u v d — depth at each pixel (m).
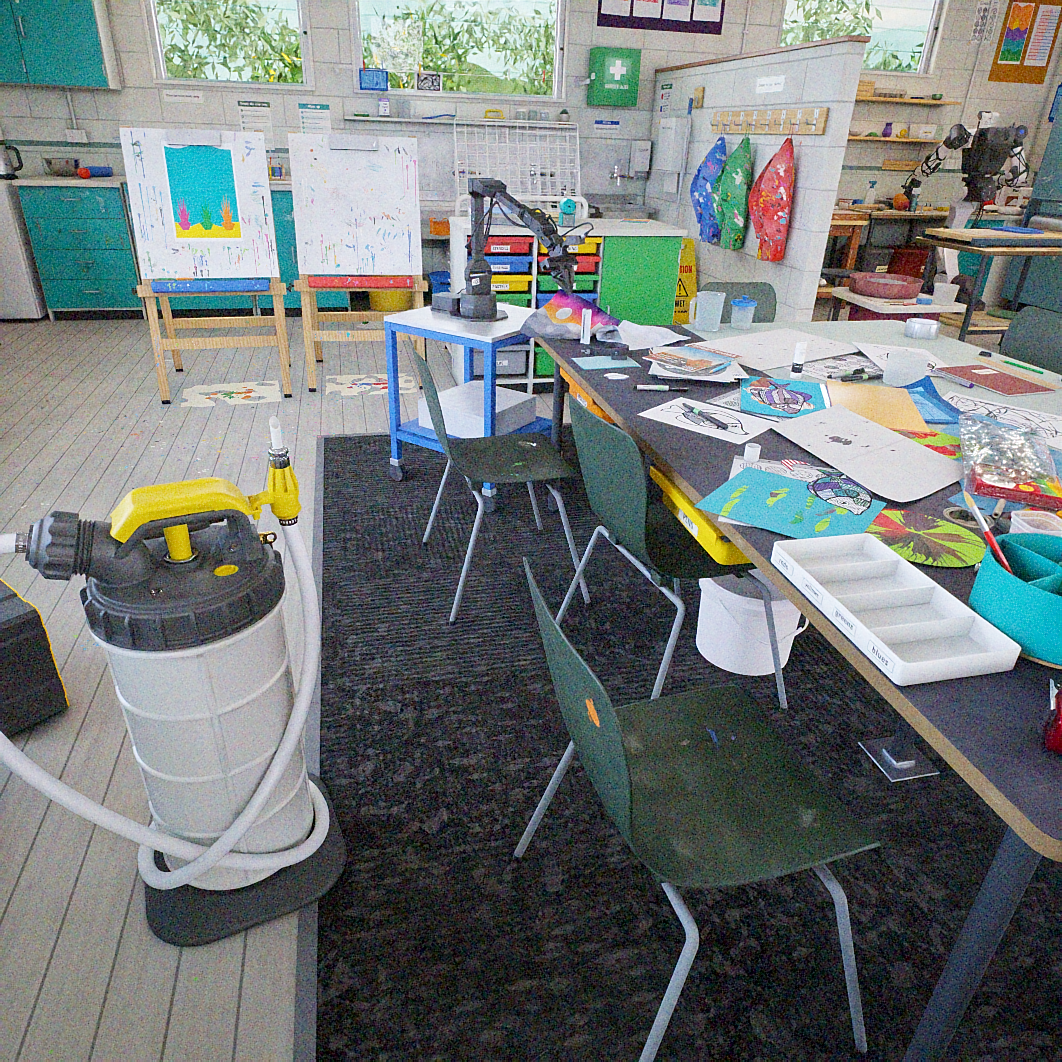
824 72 3.790
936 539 1.228
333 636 2.018
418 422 2.880
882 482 1.428
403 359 4.484
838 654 2.021
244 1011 1.157
